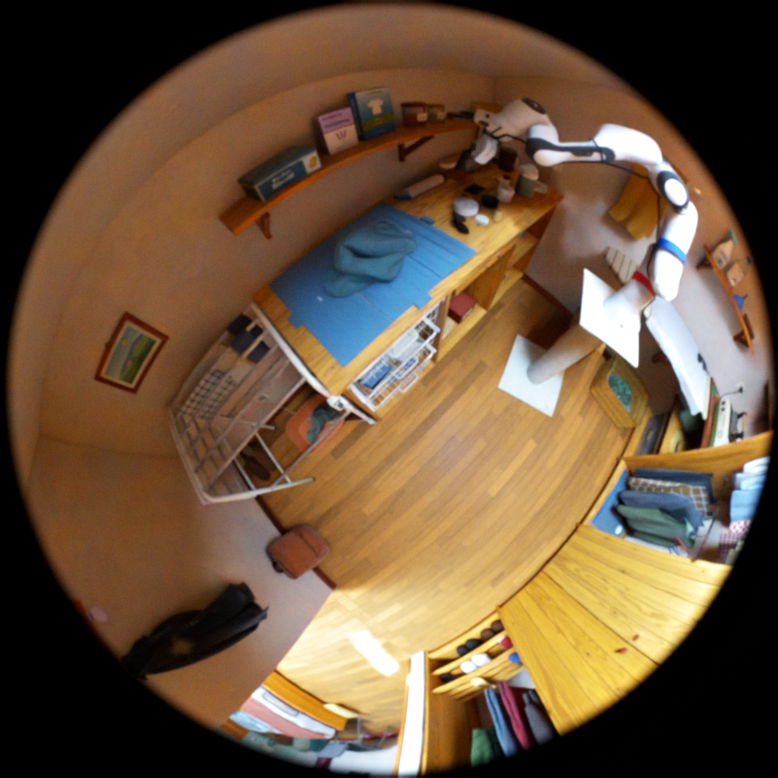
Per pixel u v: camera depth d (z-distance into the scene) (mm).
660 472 724
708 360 465
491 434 1415
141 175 153
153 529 529
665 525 494
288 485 1121
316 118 347
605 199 618
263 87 163
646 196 345
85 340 280
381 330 691
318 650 1065
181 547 603
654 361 944
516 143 743
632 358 606
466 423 1452
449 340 1518
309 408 1525
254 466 1445
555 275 1367
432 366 1486
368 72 275
